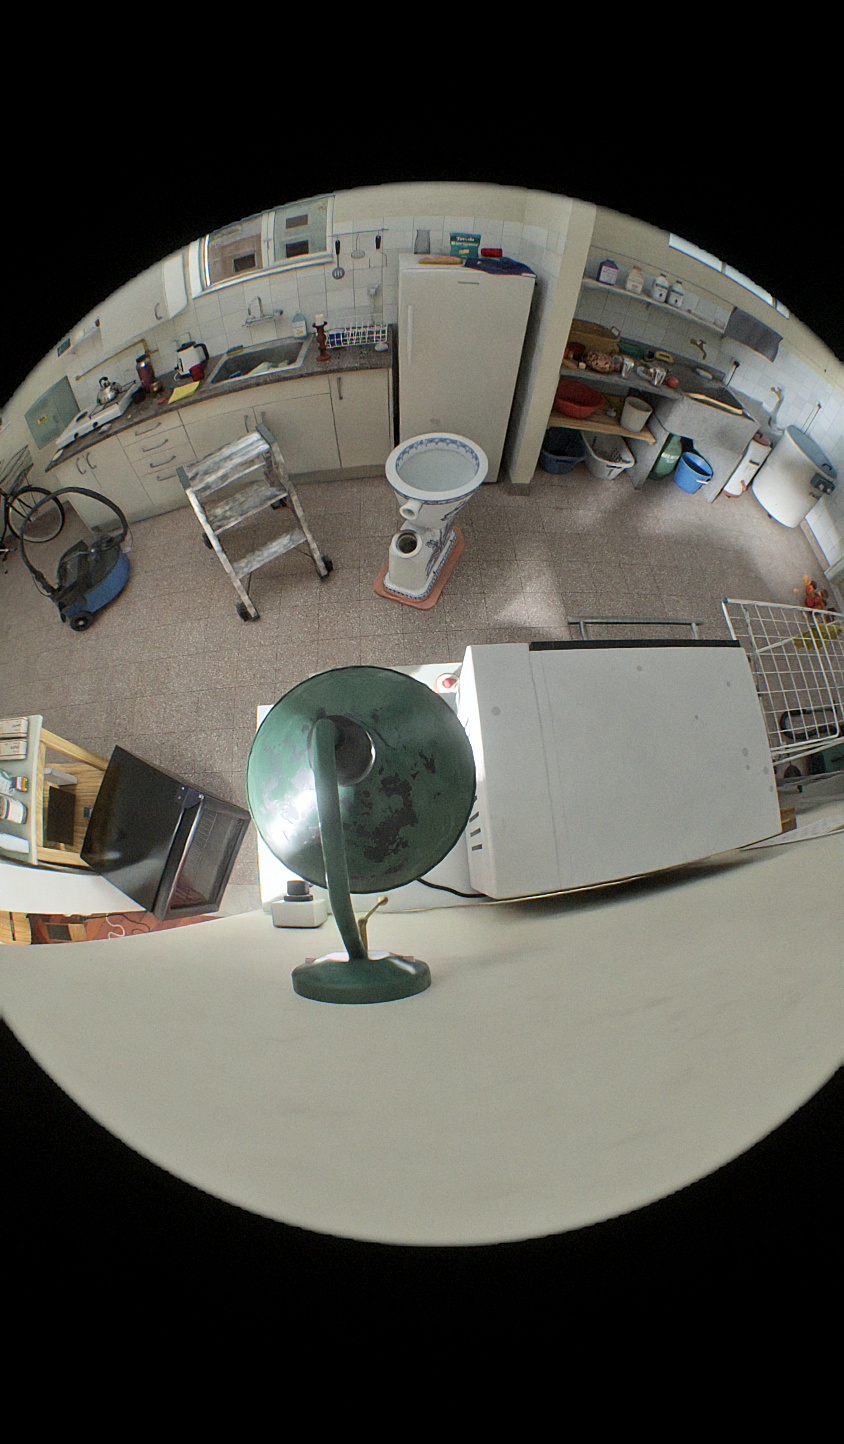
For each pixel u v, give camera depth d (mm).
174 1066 100
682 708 545
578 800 504
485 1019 181
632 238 882
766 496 2524
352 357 1624
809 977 107
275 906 526
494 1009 195
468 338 1462
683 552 2416
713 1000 135
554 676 549
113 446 1627
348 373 1659
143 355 1341
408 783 320
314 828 311
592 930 362
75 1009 113
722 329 1396
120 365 1428
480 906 689
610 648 567
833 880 234
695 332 1593
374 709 333
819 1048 50
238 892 1734
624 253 1075
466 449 1842
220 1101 84
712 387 1934
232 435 1880
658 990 171
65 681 1980
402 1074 124
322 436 2033
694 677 561
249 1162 51
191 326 1413
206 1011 175
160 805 1326
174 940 361
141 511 2277
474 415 1934
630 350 1851
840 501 2076
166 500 2194
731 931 230
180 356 1470
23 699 1925
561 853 484
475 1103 98
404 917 625
